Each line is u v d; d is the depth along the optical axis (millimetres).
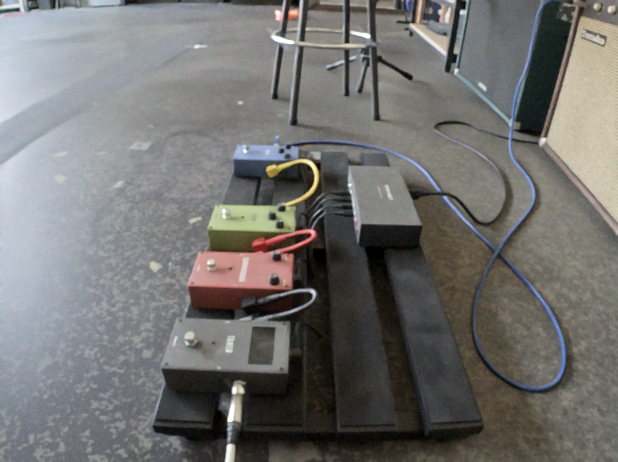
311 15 3597
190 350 389
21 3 4433
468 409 387
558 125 1003
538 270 650
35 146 978
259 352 393
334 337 464
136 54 1928
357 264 573
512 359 495
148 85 1455
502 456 387
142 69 1658
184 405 379
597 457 378
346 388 406
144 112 1201
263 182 855
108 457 368
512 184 910
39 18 3665
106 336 497
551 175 967
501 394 452
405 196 653
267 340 406
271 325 422
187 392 391
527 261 669
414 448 397
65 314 521
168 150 973
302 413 380
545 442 398
